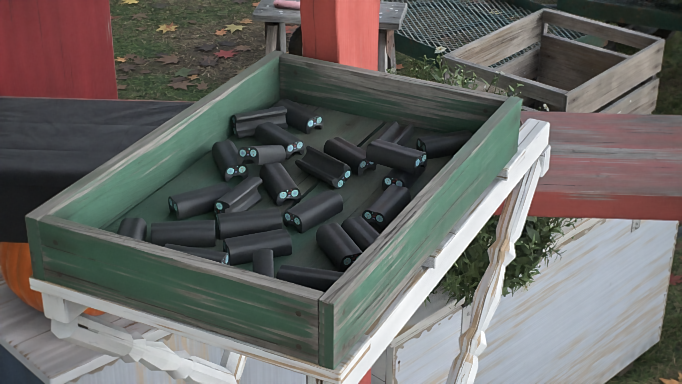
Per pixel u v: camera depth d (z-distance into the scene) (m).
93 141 1.547
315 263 0.921
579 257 2.540
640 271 2.788
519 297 2.410
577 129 1.590
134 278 0.866
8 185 1.467
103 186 0.954
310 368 0.824
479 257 2.130
